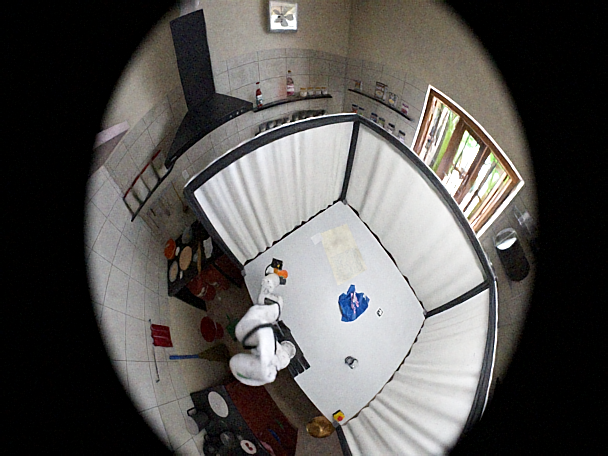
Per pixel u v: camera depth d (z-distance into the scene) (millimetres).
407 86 667
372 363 702
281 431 511
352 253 1177
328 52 850
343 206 1438
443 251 595
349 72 1113
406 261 976
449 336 359
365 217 1299
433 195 580
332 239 1241
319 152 897
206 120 512
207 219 588
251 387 764
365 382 621
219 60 418
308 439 575
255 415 475
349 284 1043
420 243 787
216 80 532
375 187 1033
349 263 1132
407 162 682
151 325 287
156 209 650
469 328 221
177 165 703
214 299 1530
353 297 951
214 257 1020
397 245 1058
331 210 1406
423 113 725
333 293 1010
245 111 646
